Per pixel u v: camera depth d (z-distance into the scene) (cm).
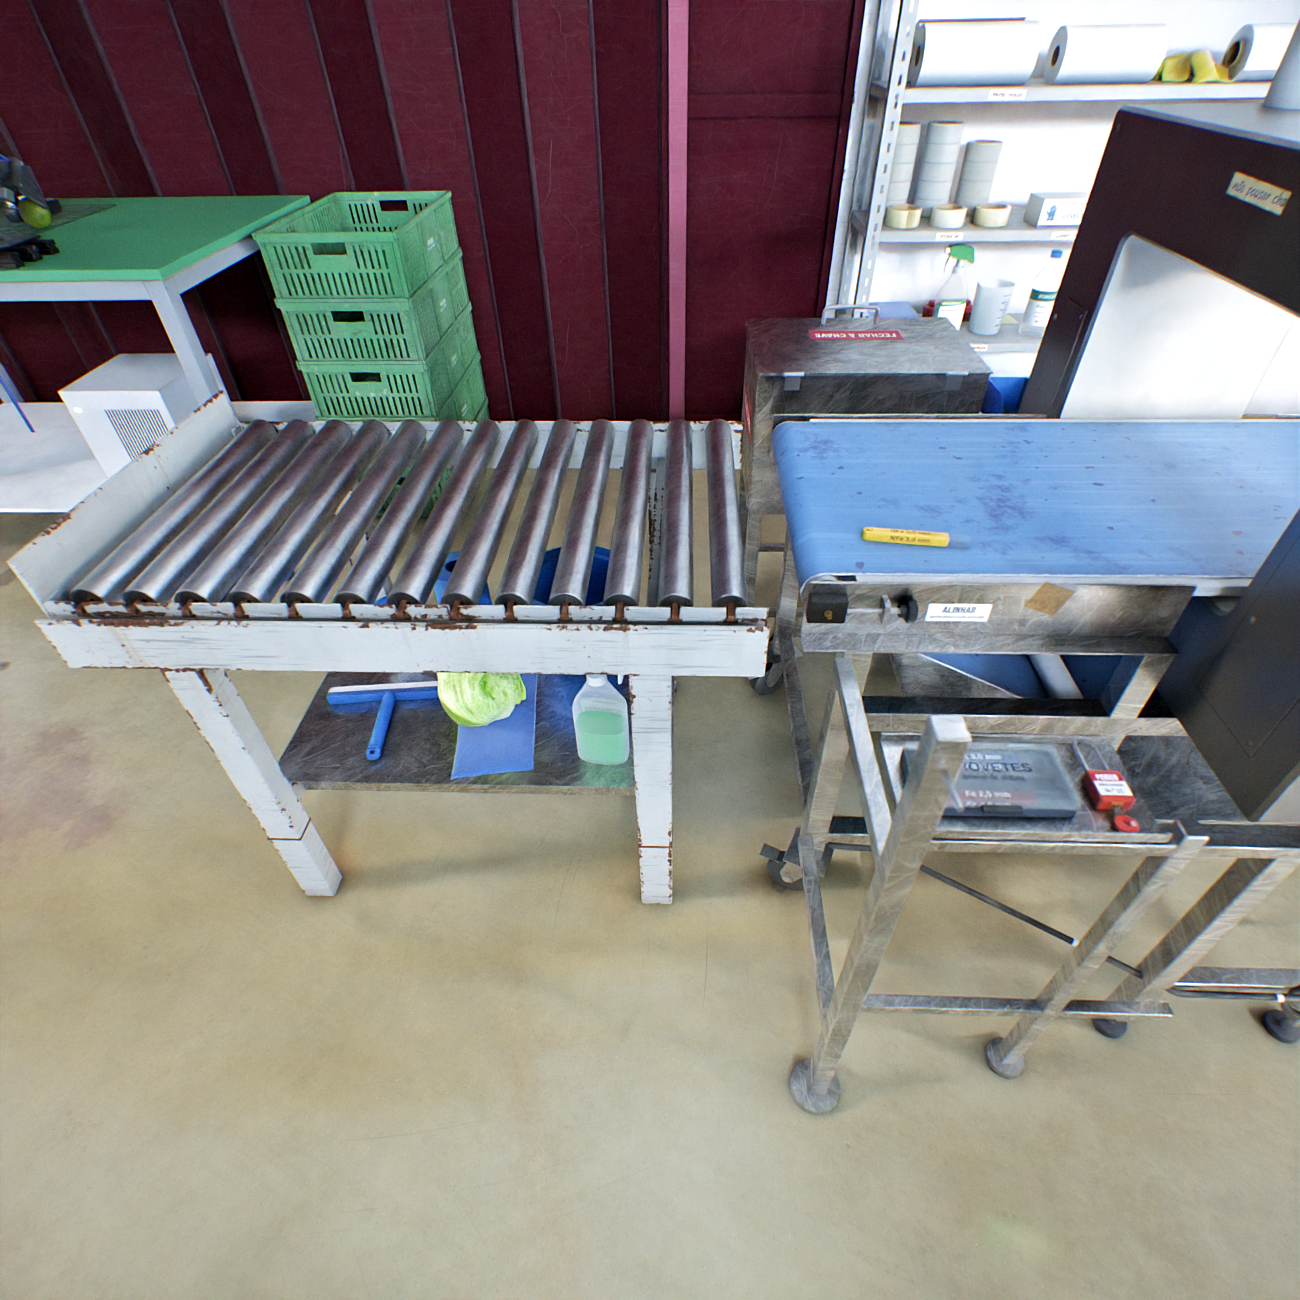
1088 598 96.8
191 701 107.9
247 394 297.4
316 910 142.8
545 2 215.9
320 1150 112.5
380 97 230.5
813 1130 113.5
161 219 208.6
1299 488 114.0
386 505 251.5
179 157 245.6
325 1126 114.9
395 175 244.7
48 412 270.4
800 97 224.7
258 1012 128.3
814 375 143.3
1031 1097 116.5
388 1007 128.6
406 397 242.6
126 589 99.6
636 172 243.7
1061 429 131.1
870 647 99.9
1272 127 94.7
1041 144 229.4
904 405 146.8
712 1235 103.9
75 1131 114.9
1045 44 213.3
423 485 121.7
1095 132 226.9
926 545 103.5
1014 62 191.7
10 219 205.8
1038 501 112.2
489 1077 119.9
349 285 218.1
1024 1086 117.7
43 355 292.5
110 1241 104.5
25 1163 111.8
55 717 183.7
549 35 221.0
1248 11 207.1
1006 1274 100.3
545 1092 118.1
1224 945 134.7
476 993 130.2
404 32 221.4
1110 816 79.8
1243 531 105.0
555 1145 112.5
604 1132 113.7
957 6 208.5
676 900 143.2
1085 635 101.0
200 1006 129.2
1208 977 111.7
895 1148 111.5
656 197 245.9
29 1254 103.5
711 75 222.5
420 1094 118.1
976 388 144.0
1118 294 123.5
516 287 270.0
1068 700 109.3
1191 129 102.1
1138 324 126.6
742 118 229.4
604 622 98.1
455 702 131.7
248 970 134.0
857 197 238.7
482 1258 102.4
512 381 296.9
